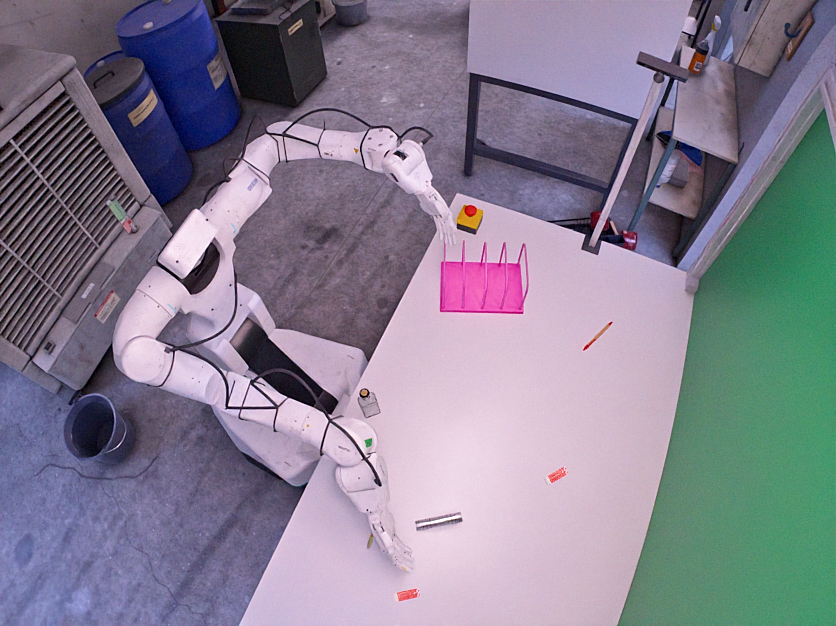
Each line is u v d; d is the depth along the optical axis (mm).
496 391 1326
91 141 1749
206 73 2534
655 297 1460
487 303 1437
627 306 1446
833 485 513
